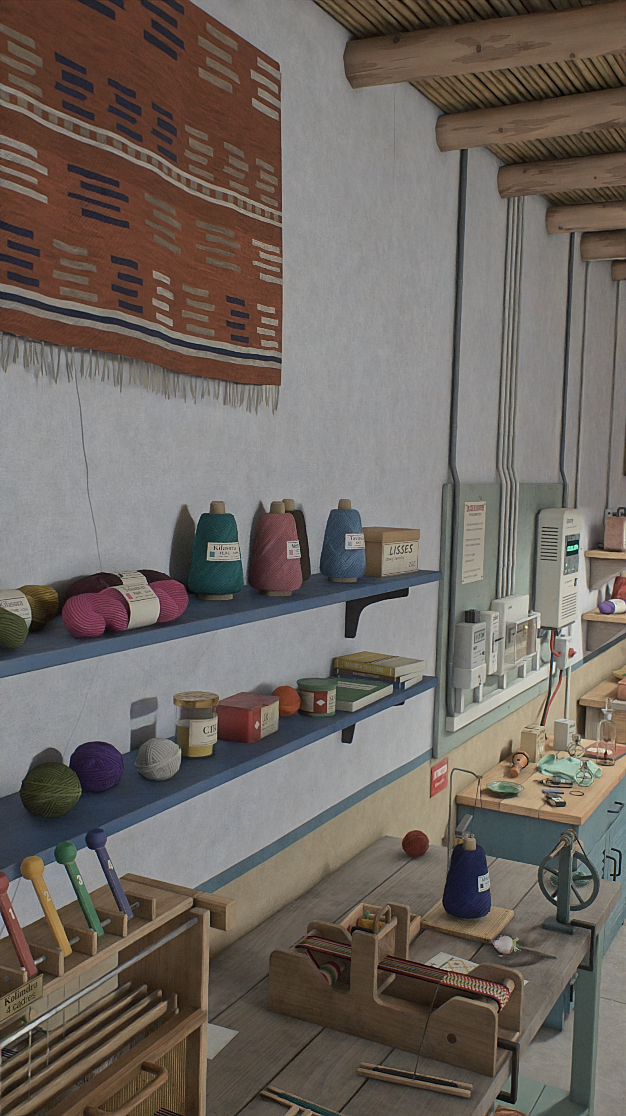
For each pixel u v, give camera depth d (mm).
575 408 4754
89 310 1760
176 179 1976
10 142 1596
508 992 1971
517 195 3659
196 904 1494
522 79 2893
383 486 2963
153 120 1890
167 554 2079
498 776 3878
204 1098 1484
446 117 3127
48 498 1771
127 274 1830
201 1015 1461
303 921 2502
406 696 2624
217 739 2110
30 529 1738
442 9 2474
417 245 3071
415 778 3317
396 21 2547
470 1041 1895
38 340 1727
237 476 2289
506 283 3764
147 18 1869
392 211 2904
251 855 2445
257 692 2421
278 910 2576
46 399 1752
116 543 1937
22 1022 1639
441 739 3443
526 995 2180
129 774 1857
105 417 1887
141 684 2030
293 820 2616
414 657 3246
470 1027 1894
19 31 1602
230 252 2127
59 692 1825
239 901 2410
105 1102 1306
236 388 2173
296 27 2391
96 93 1759
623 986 3866
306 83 2446
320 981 2032
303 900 2623
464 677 3453
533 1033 2084
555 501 4481
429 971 2026
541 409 4284
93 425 1860
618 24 2311
